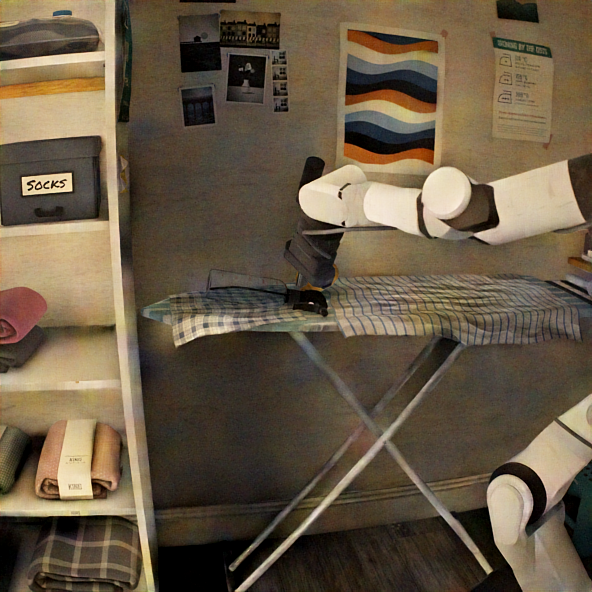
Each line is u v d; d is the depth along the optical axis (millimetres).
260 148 1478
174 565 1722
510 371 1803
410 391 1767
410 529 1871
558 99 1536
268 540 1845
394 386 1543
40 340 1397
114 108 1043
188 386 1657
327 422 1758
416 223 881
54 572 1424
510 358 1787
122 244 1194
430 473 1882
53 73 1168
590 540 1614
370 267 1622
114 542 1562
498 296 1407
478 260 1663
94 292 1534
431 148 1531
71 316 1545
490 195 776
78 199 1129
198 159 1465
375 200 935
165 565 1721
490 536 1798
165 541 1798
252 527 1824
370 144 1507
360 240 1593
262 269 1581
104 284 1532
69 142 1084
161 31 1345
